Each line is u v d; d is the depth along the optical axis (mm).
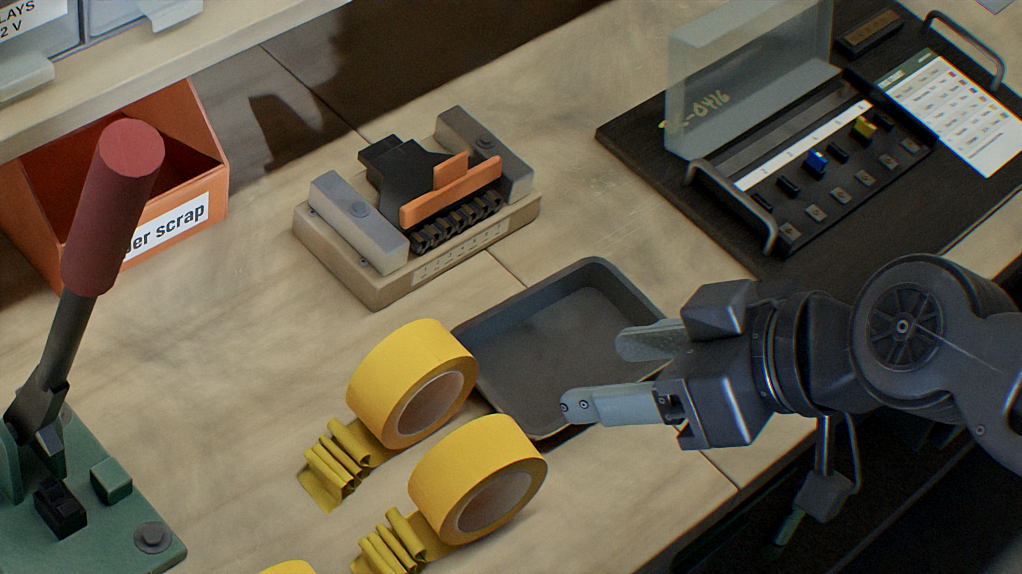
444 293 1176
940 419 760
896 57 1350
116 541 1023
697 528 1058
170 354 1137
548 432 1064
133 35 1042
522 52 1354
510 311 1141
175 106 1204
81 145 1267
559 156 1272
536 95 1319
